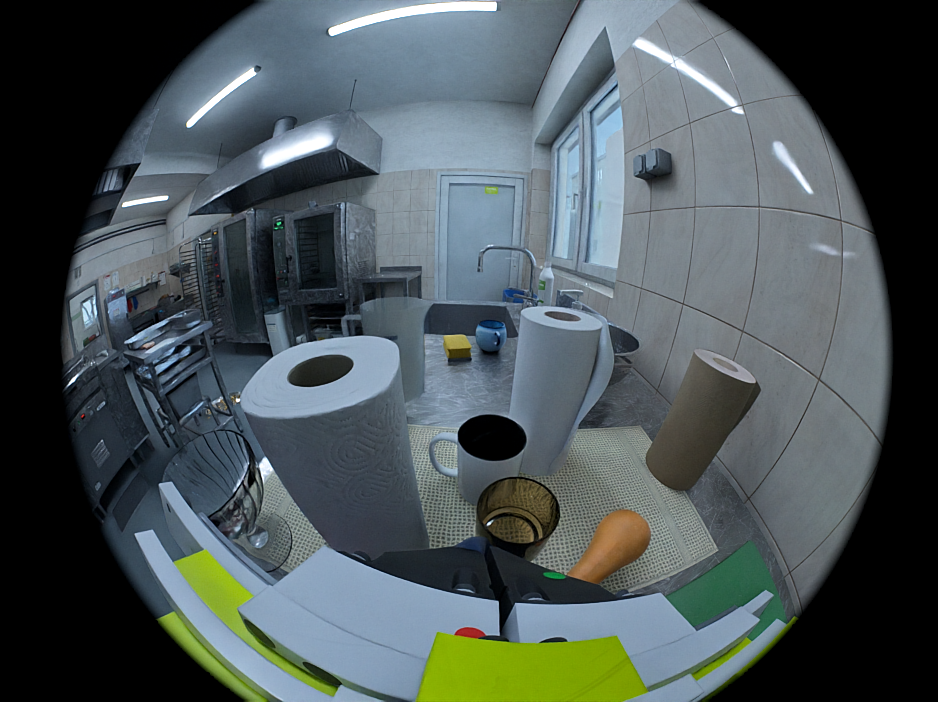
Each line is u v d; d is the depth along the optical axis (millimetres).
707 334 429
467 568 60
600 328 261
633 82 421
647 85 367
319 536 215
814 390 133
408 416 461
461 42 945
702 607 93
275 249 1943
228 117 886
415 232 2694
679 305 530
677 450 277
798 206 110
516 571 63
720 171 281
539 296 1287
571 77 879
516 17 596
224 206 2046
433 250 2784
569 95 1110
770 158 125
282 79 820
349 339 182
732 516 198
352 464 116
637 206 667
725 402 216
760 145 132
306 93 1225
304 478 107
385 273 2627
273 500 239
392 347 170
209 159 1374
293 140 1383
